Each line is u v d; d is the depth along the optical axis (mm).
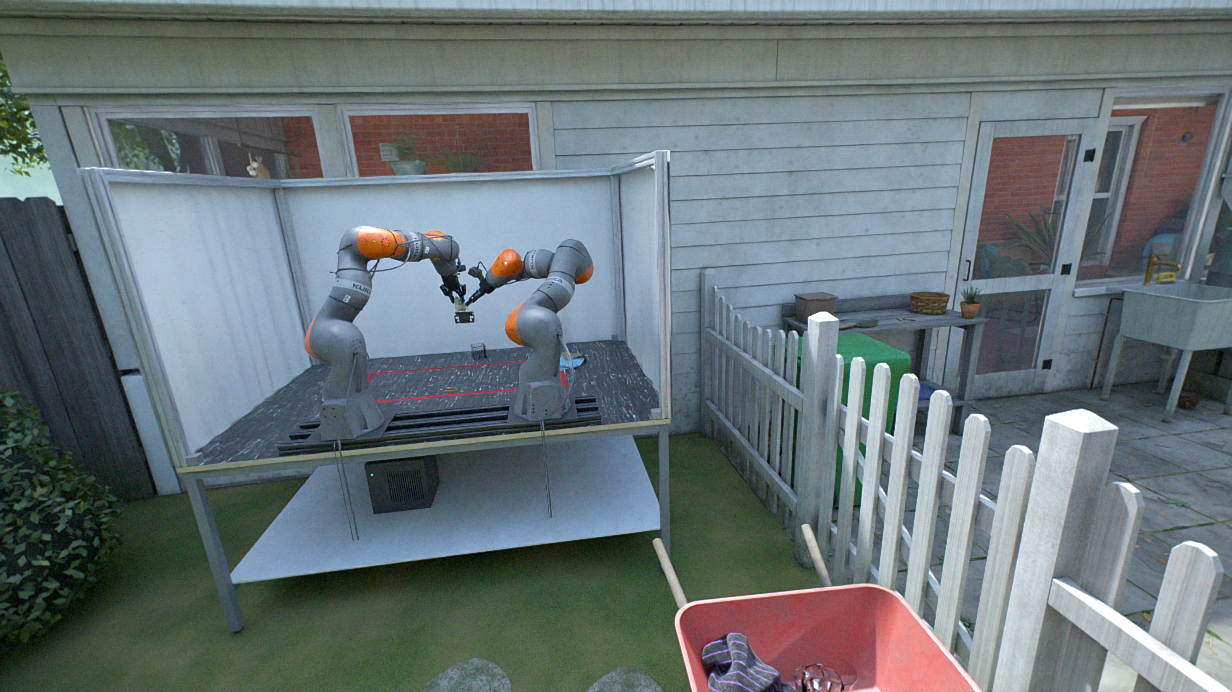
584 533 2415
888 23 3245
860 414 1991
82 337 3006
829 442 2201
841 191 3566
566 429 2183
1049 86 3598
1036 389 4280
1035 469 1254
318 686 1978
